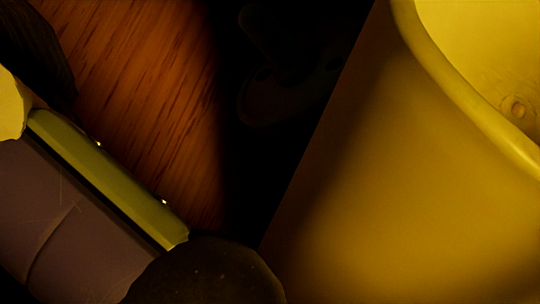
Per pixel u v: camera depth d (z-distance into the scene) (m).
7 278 0.311
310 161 0.247
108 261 0.113
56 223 0.115
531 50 0.229
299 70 0.330
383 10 0.200
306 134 0.336
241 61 0.363
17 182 0.116
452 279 0.212
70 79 0.310
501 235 0.193
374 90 0.203
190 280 0.111
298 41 0.350
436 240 0.205
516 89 0.224
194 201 0.333
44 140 0.118
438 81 0.180
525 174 0.177
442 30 0.224
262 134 0.331
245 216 0.333
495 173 0.181
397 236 0.213
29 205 0.115
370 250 0.224
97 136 0.340
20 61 0.292
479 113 0.176
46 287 0.116
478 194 0.187
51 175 0.116
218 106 0.352
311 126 0.334
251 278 0.113
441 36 0.224
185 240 0.115
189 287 0.110
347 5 0.383
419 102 0.188
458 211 0.194
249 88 0.350
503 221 0.189
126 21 0.364
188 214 0.330
